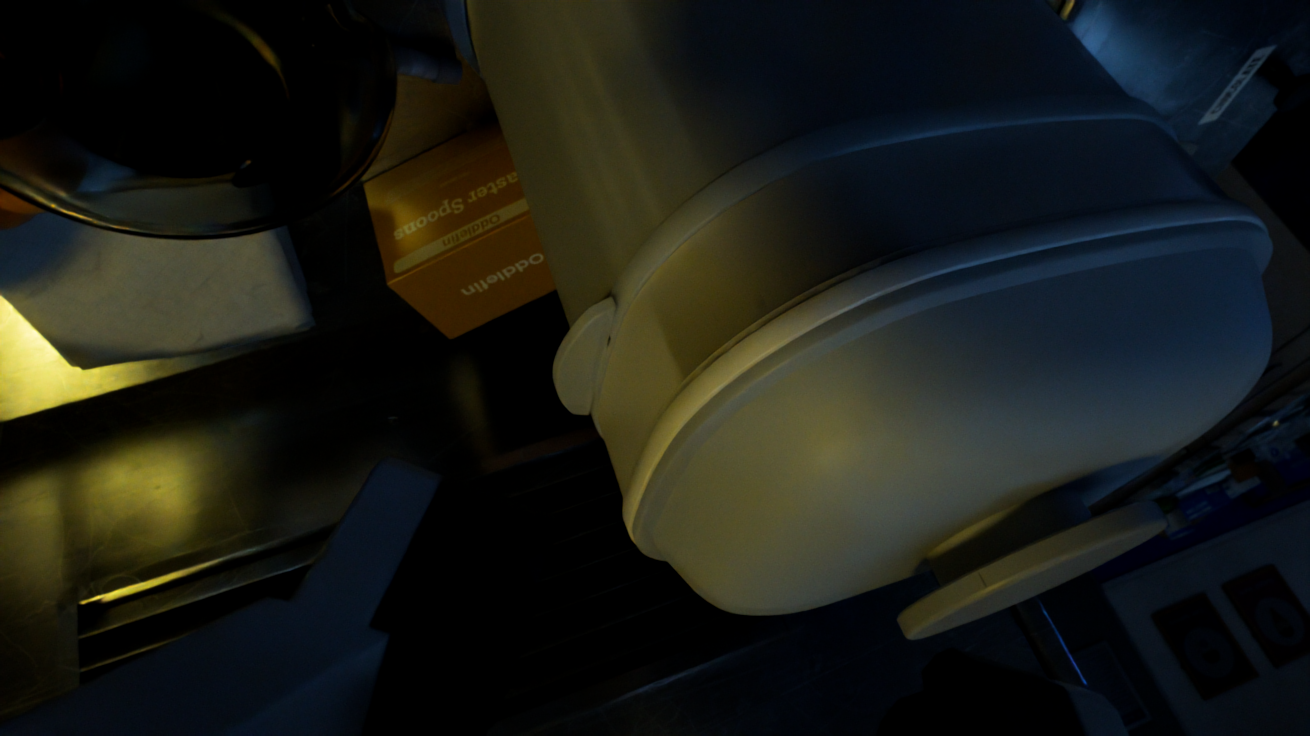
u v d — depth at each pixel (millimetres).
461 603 53
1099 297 166
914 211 162
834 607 522
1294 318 2211
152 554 521
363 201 470
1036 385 159
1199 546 4994
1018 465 168
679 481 188
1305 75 641
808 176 167
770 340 156
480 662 51
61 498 536
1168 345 171
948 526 186
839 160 168
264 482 546
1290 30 612
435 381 589
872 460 156
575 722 484
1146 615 4793
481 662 51
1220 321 179
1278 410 2315
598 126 201
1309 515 5129
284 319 474
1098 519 178
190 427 565
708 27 191
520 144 258
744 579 193
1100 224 166
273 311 465
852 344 155
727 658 502
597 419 234
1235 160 2239
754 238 166
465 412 576
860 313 151
